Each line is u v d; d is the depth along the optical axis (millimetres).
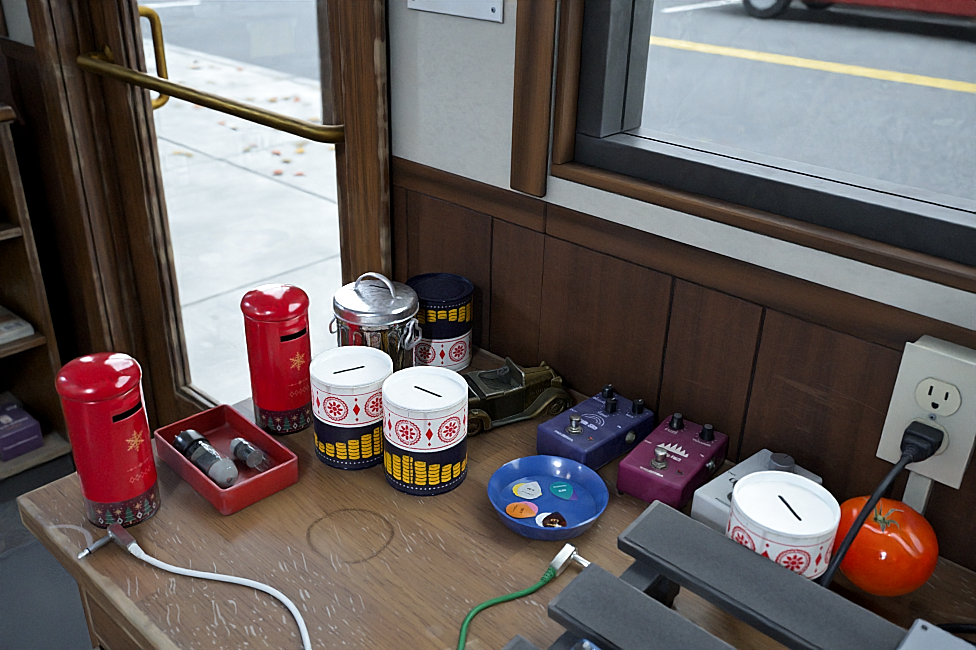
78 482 879
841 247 790
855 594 767
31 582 1864
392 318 974
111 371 766
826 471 872
